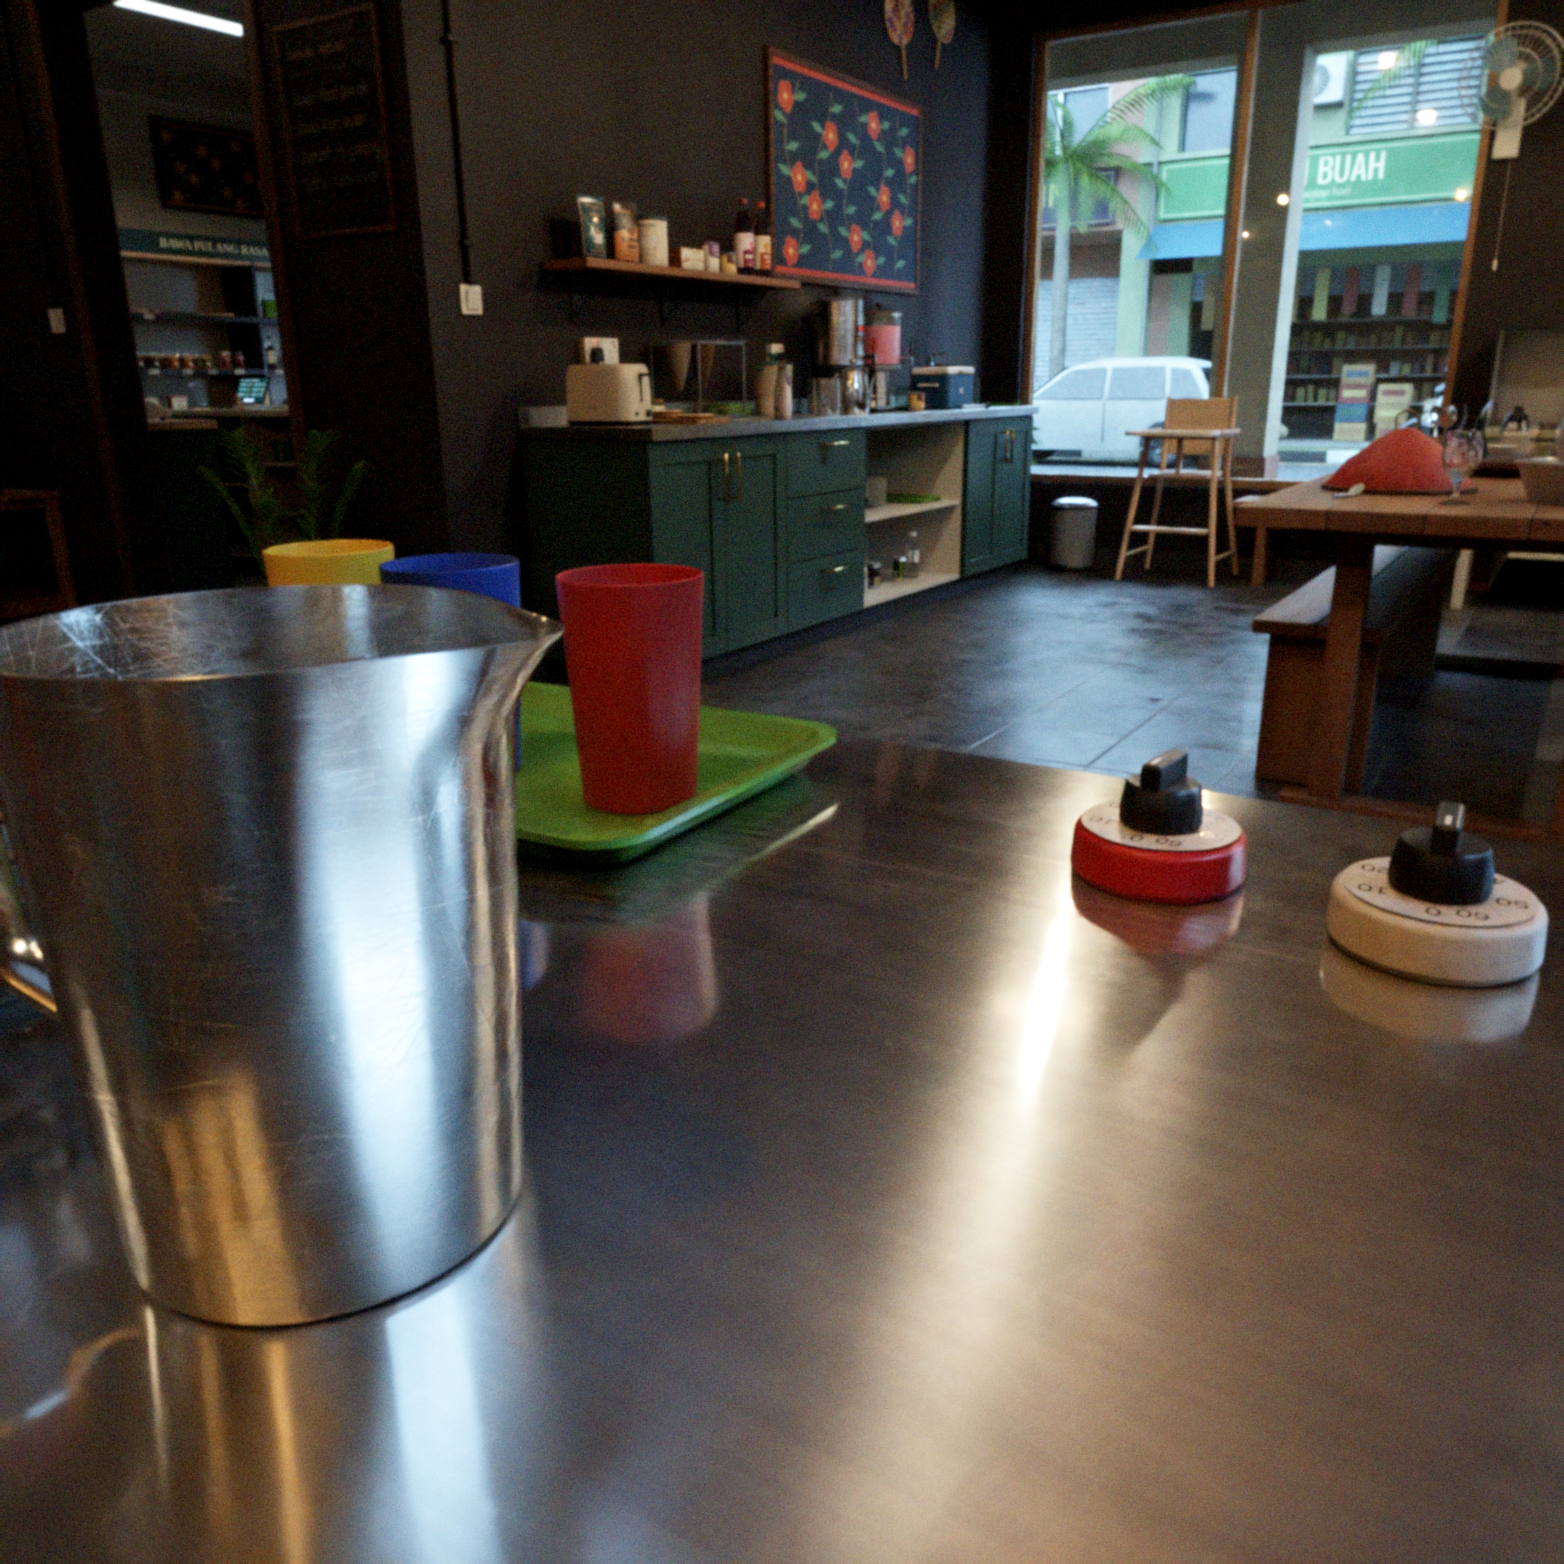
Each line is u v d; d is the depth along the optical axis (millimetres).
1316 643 3118
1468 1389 266
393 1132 280
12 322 4923
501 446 4061
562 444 4040
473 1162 302
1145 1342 280
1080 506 6717
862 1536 234
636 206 4432
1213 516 6147
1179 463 6224
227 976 254
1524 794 3130
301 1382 271
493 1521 237
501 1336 284
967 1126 362
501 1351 279
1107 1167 342
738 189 4916
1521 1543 231
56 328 4753
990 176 6787
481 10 3726
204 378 8758
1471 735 3648
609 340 4371
